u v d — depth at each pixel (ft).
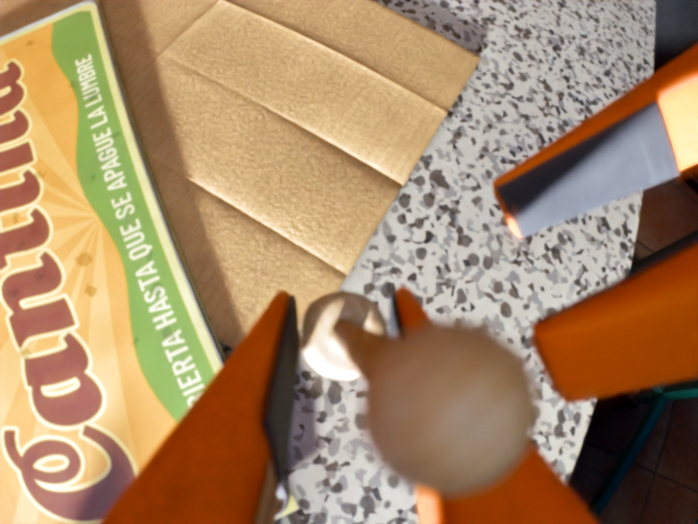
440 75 0.828
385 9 0.862
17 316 0.602
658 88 0.294
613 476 3.030
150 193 0.679
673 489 3.712
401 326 0.319
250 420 0.232
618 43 0.981
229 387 0.253
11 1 0.765
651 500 3.654
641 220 4.513
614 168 0.321
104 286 0.634
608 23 1.000
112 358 0.610
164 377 0.613
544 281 0.752
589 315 0.190
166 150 0.711
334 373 0.361
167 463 0.198
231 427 0.223
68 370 0.595
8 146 0.668
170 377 0.615
